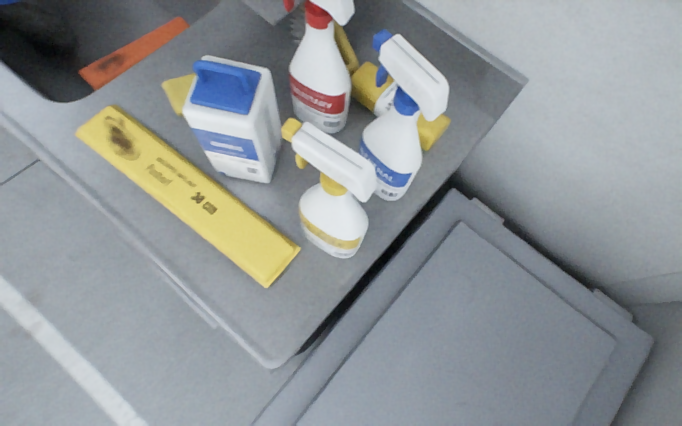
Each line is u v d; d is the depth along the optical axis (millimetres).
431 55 675
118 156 590
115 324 1370
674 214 613
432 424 609
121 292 1406
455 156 654
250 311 551
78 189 593
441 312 666
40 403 1285
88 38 979
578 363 654
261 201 607
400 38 391
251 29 715
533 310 678
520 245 726
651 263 720
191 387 1320
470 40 615
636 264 747
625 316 700
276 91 676
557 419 624
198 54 689
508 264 702
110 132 603
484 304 675
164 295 1411
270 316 551
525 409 625
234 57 693
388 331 650
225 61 478
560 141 649
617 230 713
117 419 1279
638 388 672
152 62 677
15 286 1394
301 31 704
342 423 601
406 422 607
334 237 485
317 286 569
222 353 1359
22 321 1358
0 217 1469
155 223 584
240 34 710
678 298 744
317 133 350
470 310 670
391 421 606
